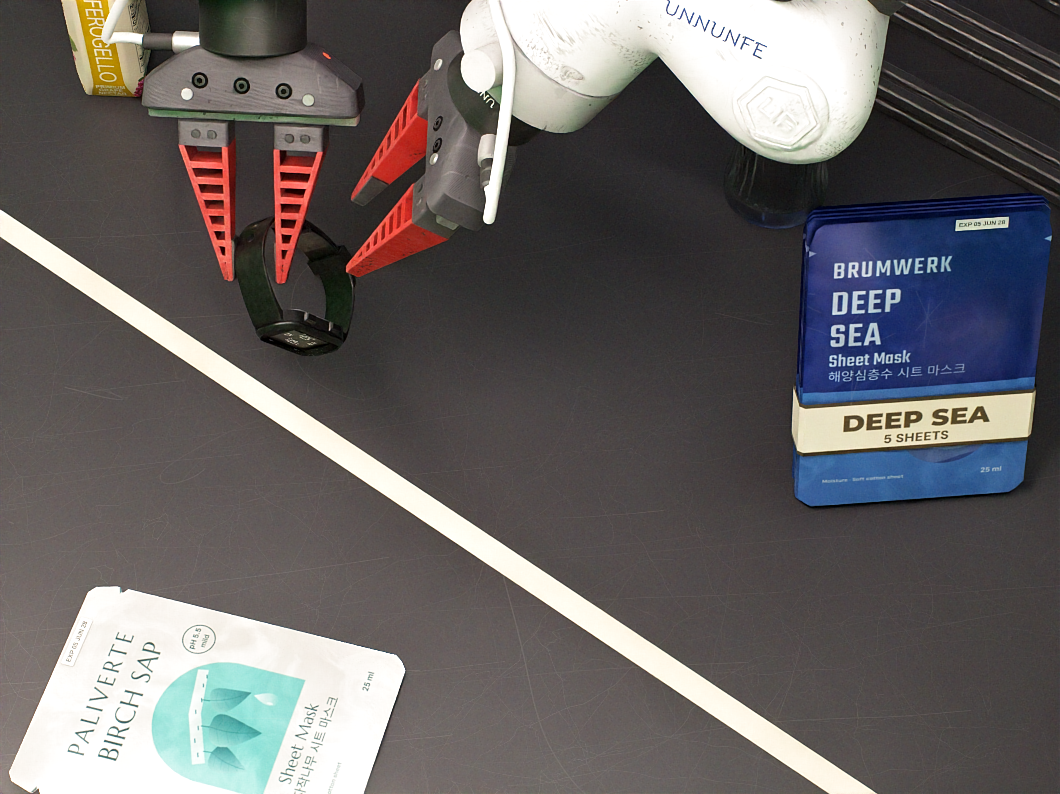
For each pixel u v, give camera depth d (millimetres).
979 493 1228
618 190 1353
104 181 1356
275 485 1238
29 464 1245
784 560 1212
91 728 1154
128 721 1155
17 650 1182
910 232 1133
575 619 1192
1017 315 1165
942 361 1176
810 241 1136
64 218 1340
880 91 1374
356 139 1374
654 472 1243
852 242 1134
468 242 1331
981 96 1394
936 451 1209
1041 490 1237
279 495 1234
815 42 969
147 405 1267
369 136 1376
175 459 1247
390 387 1274
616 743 1153
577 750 1151
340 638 1186
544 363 1283
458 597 1200
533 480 1240
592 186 1354
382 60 1410
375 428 1259
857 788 1139
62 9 1433
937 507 1231
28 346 1289
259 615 1193
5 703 1165
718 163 1365
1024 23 1428
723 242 1331
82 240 1331
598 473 1243
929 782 1141
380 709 1161
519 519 1226
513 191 1352
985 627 1190
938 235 1135
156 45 1142
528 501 1233
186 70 1133
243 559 1212
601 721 1160
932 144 1373
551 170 1361
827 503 1223
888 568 1210
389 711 1160
